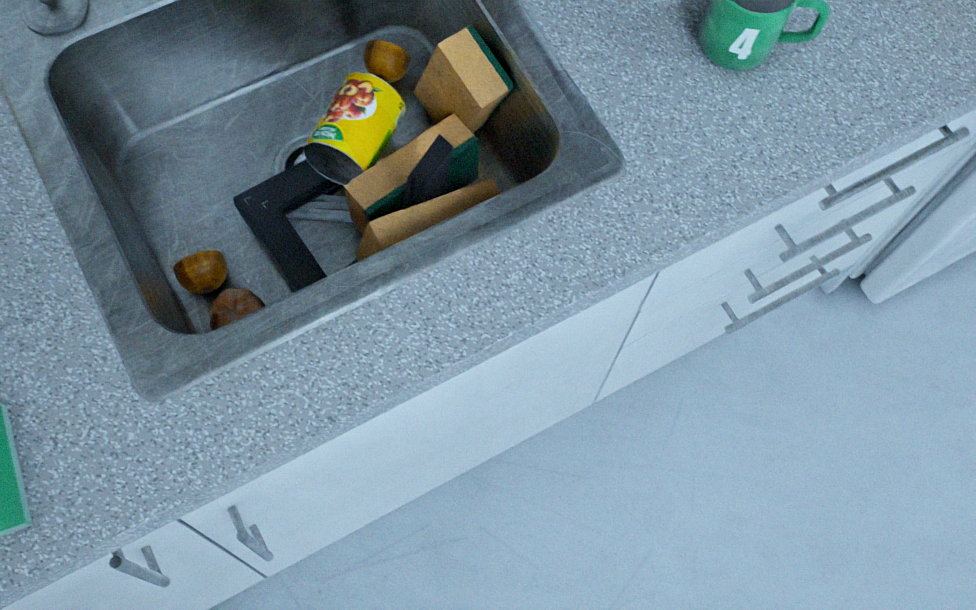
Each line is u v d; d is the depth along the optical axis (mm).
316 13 1143
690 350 1670
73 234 924
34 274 913
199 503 869
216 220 1125
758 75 1011
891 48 1027
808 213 1253
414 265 922
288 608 1658
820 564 1706
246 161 1153
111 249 921
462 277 923
